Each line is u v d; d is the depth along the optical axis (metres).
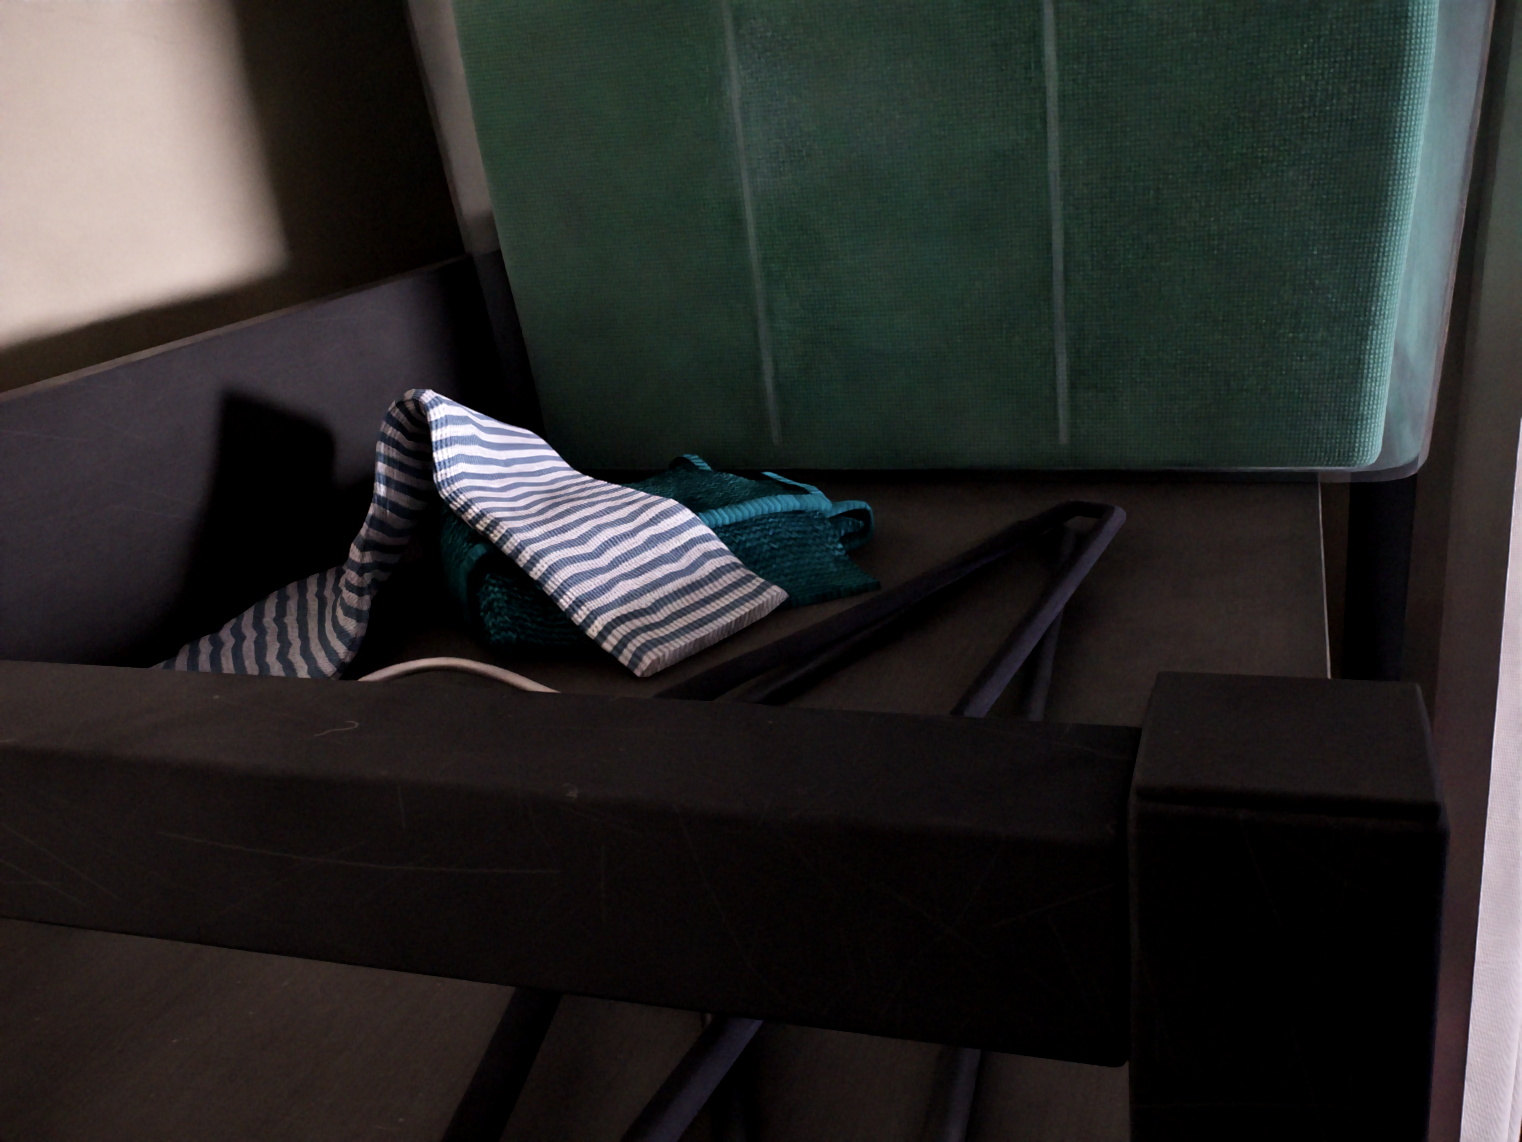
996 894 0.156
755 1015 0.173
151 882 0.198
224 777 0.187
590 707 0.193
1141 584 0.506
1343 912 0.143
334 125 0.736
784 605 0.513
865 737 0.177
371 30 0.763
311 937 0.192
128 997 0.325
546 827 0.173
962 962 0.161
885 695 0.439
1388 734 0.151
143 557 0.502
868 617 0.467
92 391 0.479
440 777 0.177
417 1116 0.278
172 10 0.628
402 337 0.646
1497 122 1.107
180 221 0.635
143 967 0.336
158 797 0.192
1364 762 0.146
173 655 0.517
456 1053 0.295
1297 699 0.160
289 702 0.204
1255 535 0.542
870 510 0.568
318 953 0.193
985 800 0.160
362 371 0.619
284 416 0.571
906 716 0.181
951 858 0.156
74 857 0.202
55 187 0.571
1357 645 1.534
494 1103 0.260
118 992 0.327
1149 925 0.150
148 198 0.617
